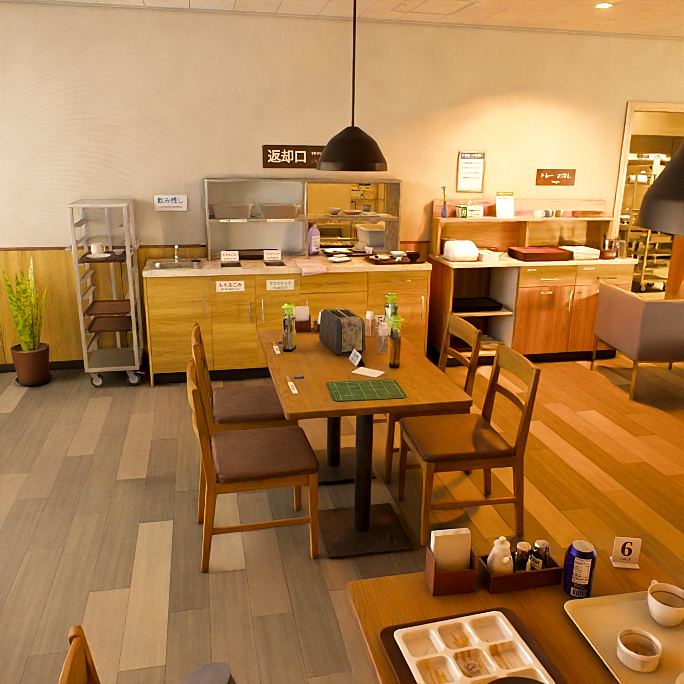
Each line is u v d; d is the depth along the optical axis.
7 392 4.572
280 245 5.330
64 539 2.870
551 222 5.558
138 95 4.629
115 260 4.454
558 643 1.304
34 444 3.780
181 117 4.730
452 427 2.996
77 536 2.893
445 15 4.645
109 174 4.735
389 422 3.288
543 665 1.238
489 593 1.450
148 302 4.540
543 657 1.248
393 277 4.870
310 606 2.471
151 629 2.340
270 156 4.933
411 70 4.980
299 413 2.438
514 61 5.127
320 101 4.903
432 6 4.362
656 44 5.334
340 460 3.601
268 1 4.282
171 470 3.500
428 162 5.210
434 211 5.310
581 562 1.403
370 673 2.157
